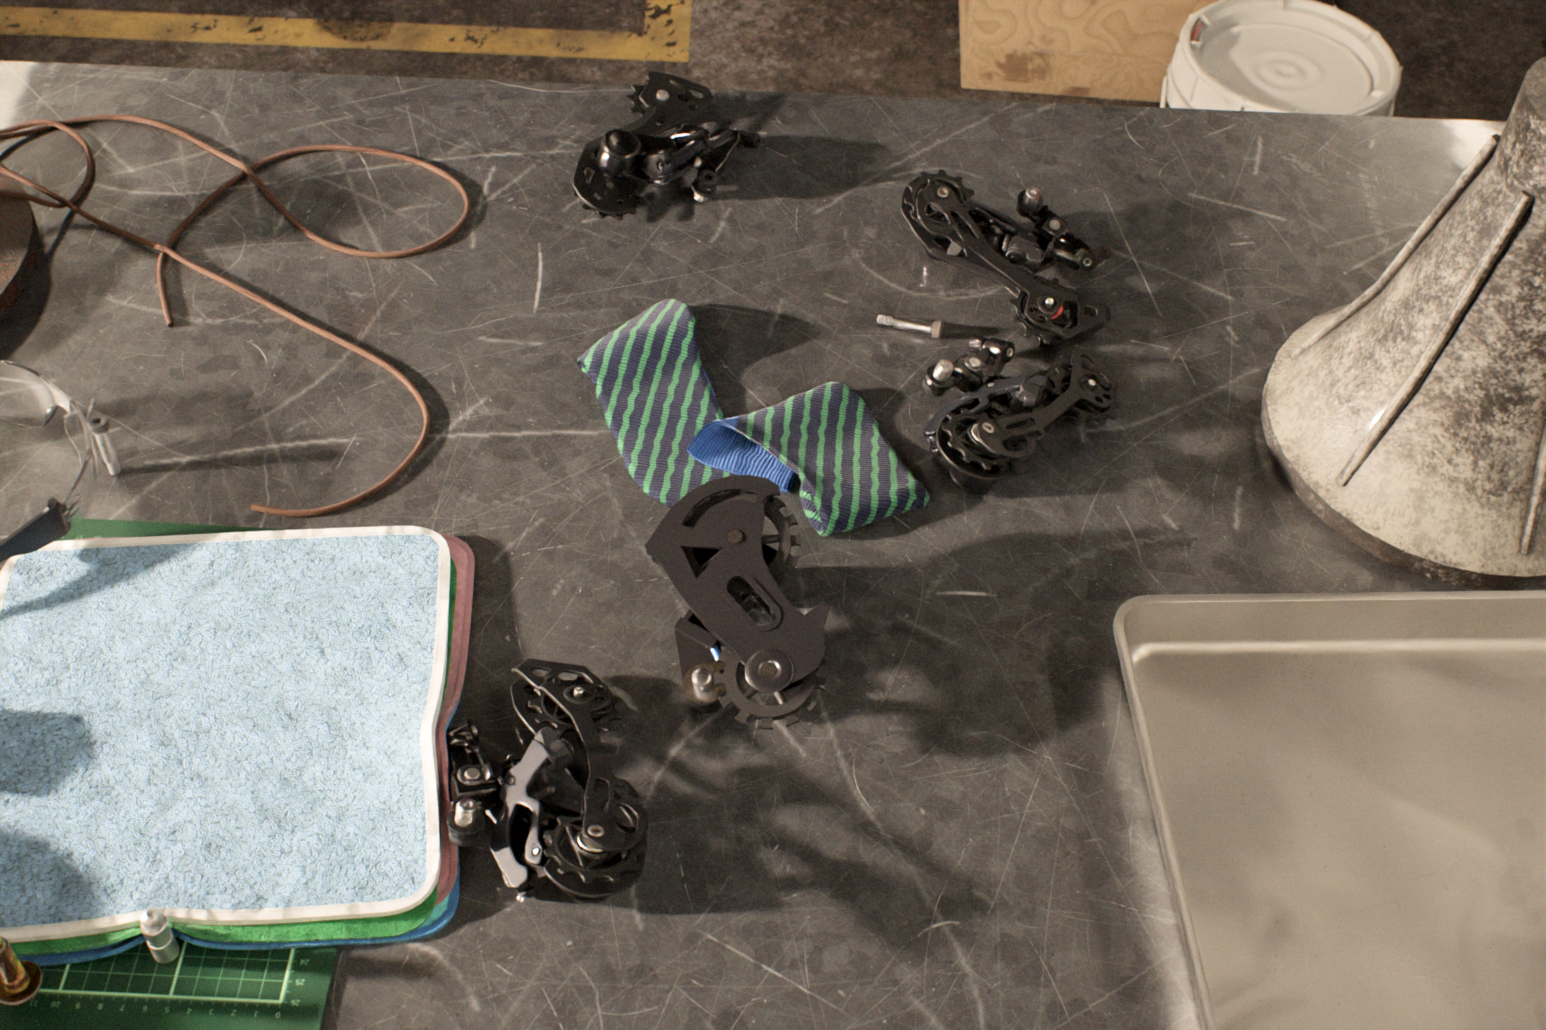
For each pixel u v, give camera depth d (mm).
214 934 798
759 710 871
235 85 1251
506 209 1173
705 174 1175
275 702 885
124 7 2808
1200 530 1009
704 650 907
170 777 852
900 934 827
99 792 845
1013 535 1000
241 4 2830
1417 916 846
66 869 816
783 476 1017
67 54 2715
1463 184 947
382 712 881
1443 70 2871
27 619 912
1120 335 1118
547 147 1220
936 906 838
